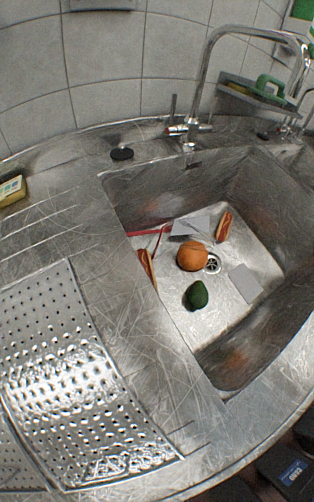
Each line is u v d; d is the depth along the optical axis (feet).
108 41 0.518
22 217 0.778
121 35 0.509
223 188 1.979
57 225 0.773
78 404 0.392
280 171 1.355
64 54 0.478
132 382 0.472
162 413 0.421
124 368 0.501
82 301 0.580
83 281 0.644
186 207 1.919
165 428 0.386
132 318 0.600
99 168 1.019
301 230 1.380
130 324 0.587
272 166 1.411
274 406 0.415
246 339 0.952
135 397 0.438
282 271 1.769
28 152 0.815
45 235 0.731
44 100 0.652
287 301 1.054
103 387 0.443
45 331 0.512
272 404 0.422
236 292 1.616
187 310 1.494
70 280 0.630
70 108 0.789
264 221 1.796
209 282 1.652
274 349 0.604
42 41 0.342
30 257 0.671
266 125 1.687
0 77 0.369
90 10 0.296
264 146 1.596
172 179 1.395
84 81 0.685
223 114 1.334
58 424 0.325
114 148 1.158
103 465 0.250
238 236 1.979
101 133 1.008
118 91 0.845
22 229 0.740
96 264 0.695
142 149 1.172
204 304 1.376
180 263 1.659
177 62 0.792
